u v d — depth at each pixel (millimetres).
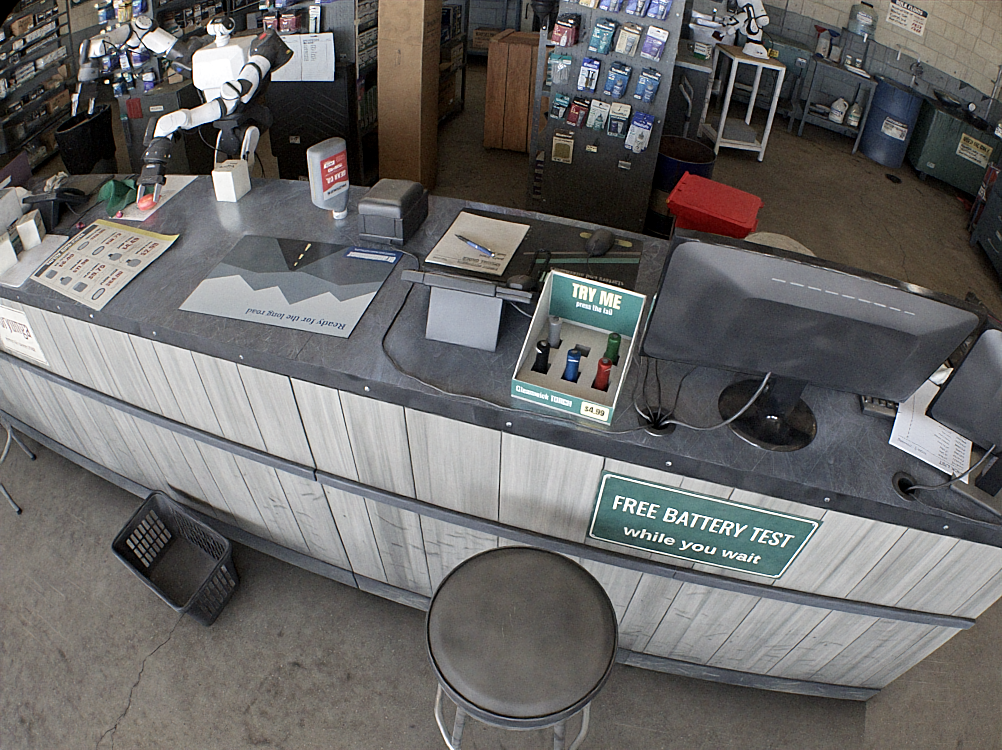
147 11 2779
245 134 1985
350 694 1643
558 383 1124
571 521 1311
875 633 1398
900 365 949
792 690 1738
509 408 1116
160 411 1462
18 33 3011
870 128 5144
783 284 850
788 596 1314
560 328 1164
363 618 1821
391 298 1309
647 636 1640
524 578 1118
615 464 1144
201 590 1562
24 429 2031
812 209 4122
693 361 1062
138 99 3256
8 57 3180
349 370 1150
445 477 1307
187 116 1530
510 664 1000
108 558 1780
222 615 1739
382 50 2840
